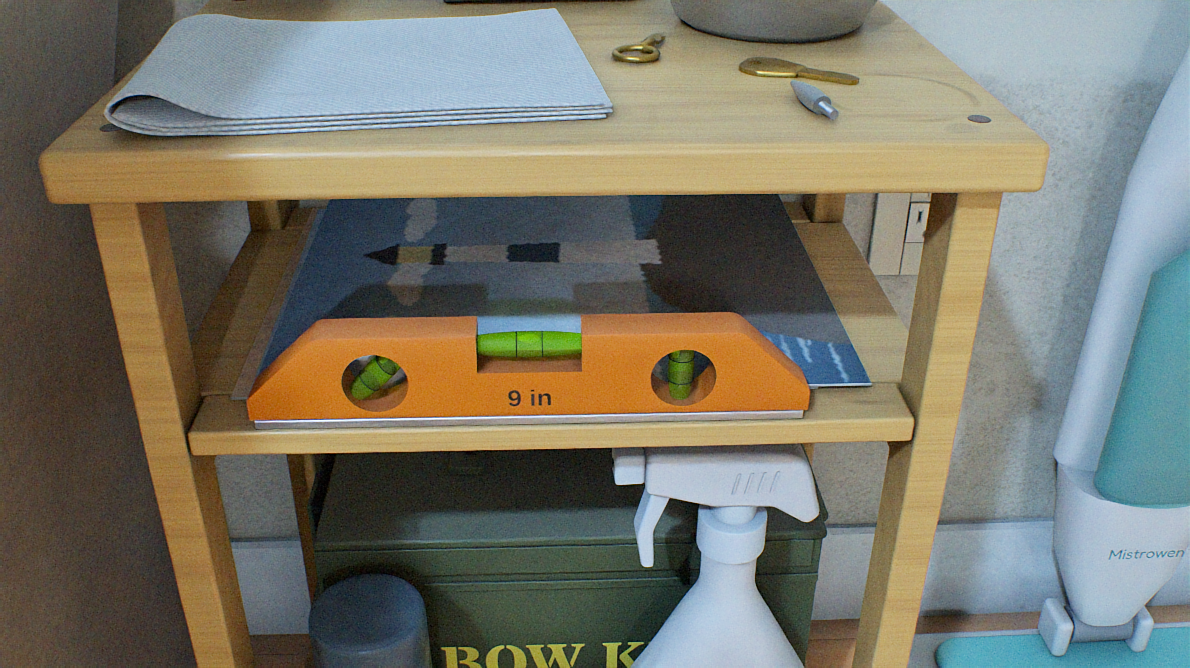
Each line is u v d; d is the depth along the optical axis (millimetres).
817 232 632
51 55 462
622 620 629
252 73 446
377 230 621
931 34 652
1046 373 774
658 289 561
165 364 438
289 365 443
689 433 465
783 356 465
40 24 443
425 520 604
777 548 603
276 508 800
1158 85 673
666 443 467
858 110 426
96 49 519
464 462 642
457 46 481
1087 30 654
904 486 488
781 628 637
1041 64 664
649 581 613
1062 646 781
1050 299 745
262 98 414
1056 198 708
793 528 600
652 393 457
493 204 654
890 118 418
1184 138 604
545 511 612
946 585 852
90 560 546
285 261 595
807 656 830
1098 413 713
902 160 397
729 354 450
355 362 497
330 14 554
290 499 797
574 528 599
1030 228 718
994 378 774
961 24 650
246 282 573
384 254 594
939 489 486
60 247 520
